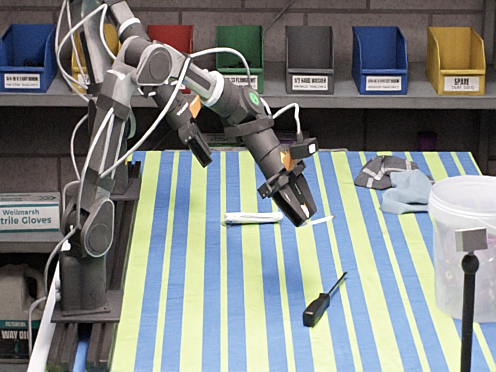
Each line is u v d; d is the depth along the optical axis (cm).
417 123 455.9
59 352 246.0
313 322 265.0
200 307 273.7
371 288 283.2
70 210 258.7
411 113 455.0
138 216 320.0
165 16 446.1
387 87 412.6
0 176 457.8
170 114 305.0
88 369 241.7
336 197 333.4
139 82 253.3
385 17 447.4
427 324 267.5
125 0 310.5
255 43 433.1
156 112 453.5
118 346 257.2
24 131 454.4
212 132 455.4
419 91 417.3
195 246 303.3
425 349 257.4
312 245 304.6
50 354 243.4
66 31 446.7
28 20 445.7
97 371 241.8
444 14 447.4
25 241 420.3
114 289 269.8
